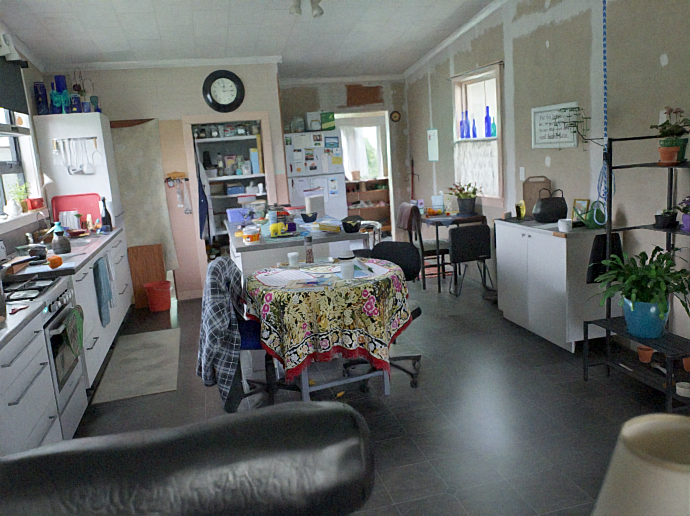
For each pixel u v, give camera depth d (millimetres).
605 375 3594
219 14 4807
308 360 3170
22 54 5131
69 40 5064
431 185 7179
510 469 2658
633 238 3862
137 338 5069
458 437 2979
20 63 4804
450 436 2996
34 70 5465
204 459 1220
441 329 4710
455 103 6223
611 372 3632
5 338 2213
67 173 5361
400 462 2786
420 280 6443
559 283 3963
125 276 5521
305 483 1252
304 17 5086
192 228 6301
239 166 6559
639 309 3088
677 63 3352
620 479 900
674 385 3151
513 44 5013
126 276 5595
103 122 5535
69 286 3449
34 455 1206
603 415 3094
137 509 1173
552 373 3684
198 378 4051
